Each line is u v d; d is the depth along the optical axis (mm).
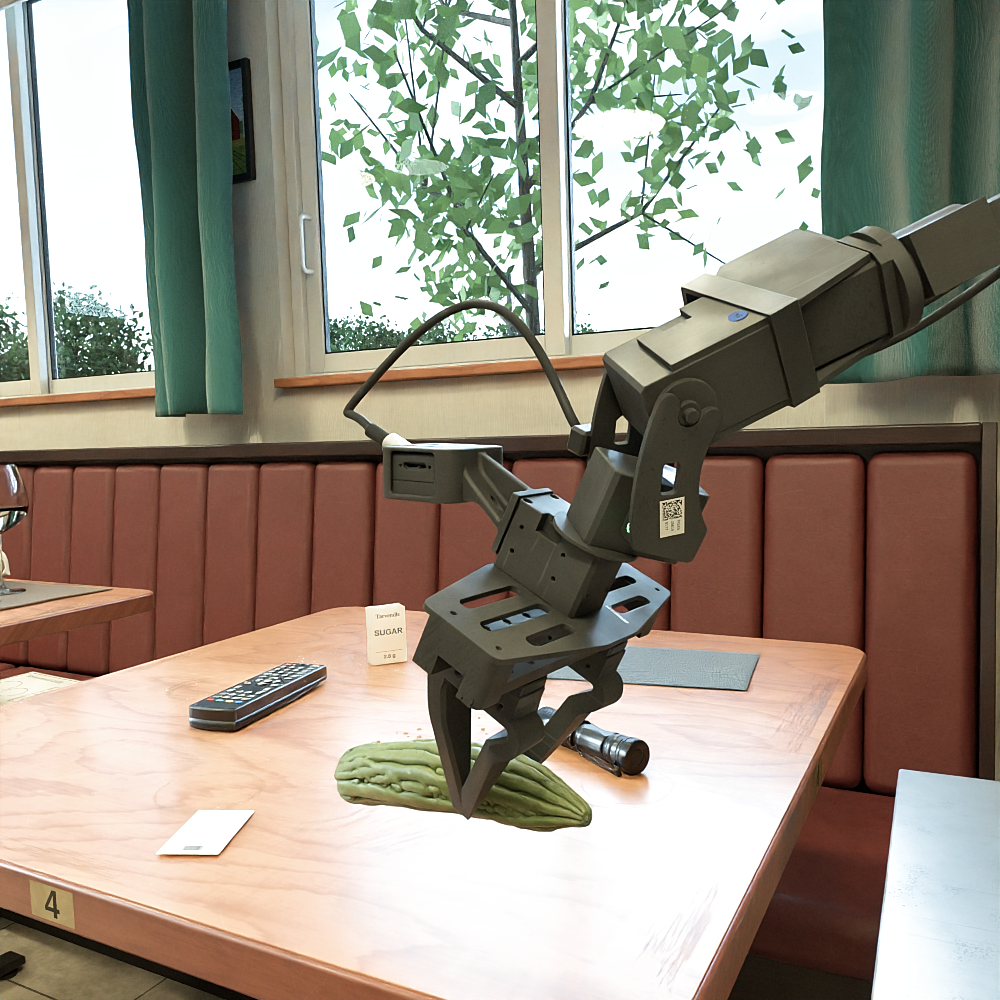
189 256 1954
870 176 1360
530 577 393
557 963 435
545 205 1744
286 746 754
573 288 1775
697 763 687
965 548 1309
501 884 513
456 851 555
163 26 1893
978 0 1270
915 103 1233
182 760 729
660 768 679
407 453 421
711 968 430
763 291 354
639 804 616
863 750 1385
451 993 414
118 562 2156
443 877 523
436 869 533
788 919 1039
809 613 1406
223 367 1874
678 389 339
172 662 1054
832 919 1020
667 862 532
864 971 1002
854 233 362
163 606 2080
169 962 493
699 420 343
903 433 1335
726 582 1469
